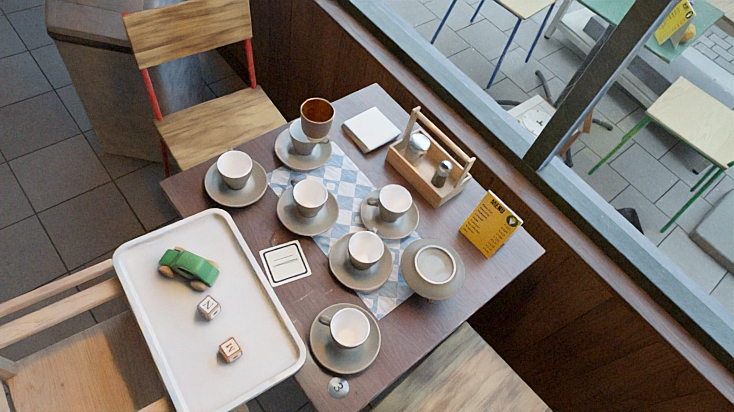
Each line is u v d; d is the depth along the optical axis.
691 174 2.585
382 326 1.038
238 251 1.058
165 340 0.931
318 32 1.650
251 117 1.649
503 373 1.318
